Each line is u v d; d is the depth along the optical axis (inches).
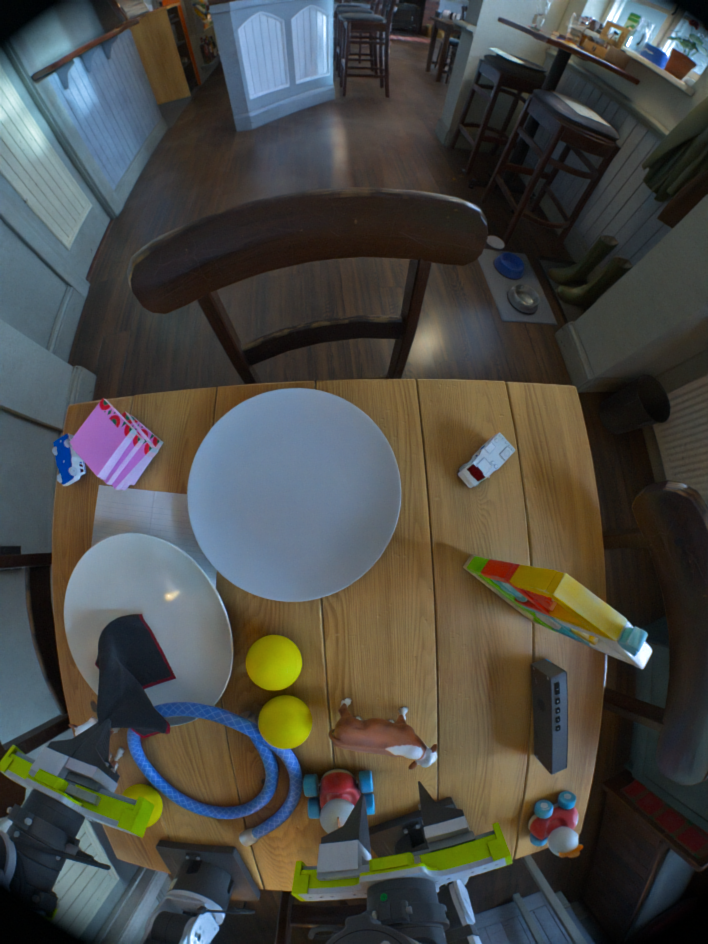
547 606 9.54
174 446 14.89
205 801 10.77
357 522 14.31
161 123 62.94
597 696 13.29
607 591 43.93
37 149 26.55
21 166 24.96
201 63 72.82
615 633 6.87
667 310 29.36
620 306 37.21
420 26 117.65
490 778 12.06
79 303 47.96
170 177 59.58
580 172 37.71
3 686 19.81
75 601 12.02
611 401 47.51
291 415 15.10
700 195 20.19
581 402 51.04
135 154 55.79
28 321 35.82
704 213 19.27
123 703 9.45
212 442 14.25
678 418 40.27
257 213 12.27
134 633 12.21
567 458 16.18
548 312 54.95
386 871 4.92
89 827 21.58
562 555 14.99
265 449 14.84
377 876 4.79
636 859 20.37
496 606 14.25
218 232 12.31
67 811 4.26
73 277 44.86
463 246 15.19
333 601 13.89
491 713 12.99
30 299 35.42
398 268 54.44
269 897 27.00
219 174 59.89
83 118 32.66
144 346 47.88
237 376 47.60
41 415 33.84
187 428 15.14
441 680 13.31
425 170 63.87
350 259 54.25
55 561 12.99
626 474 48.74
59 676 15.50
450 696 13.14
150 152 62.10
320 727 12.44
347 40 53.87
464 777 12.06
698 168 22.74
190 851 9.20
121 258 52.34
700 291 23.78
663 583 13.10
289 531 14.12
